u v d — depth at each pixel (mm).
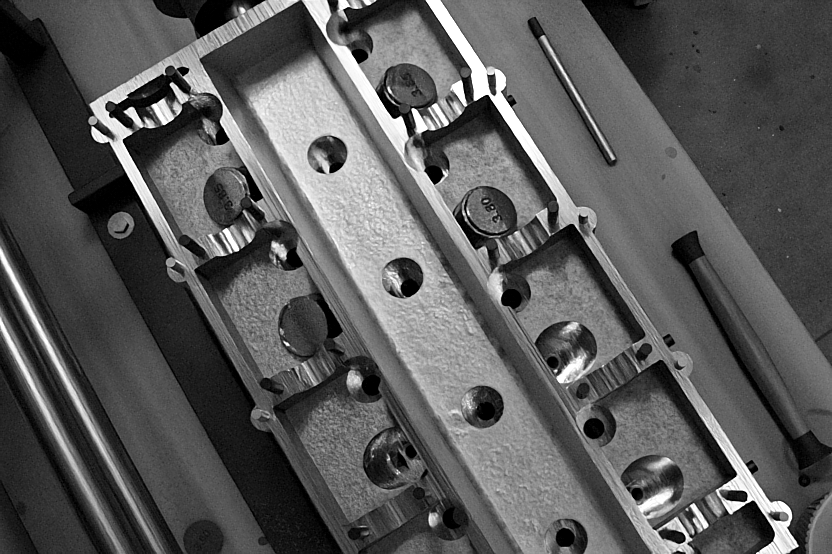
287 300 688
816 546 891
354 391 696
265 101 734
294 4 699
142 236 929
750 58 1943
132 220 930
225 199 686
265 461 890
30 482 894
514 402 694
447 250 695
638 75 1933
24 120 962
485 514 663
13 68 960
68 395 572
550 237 672
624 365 660
